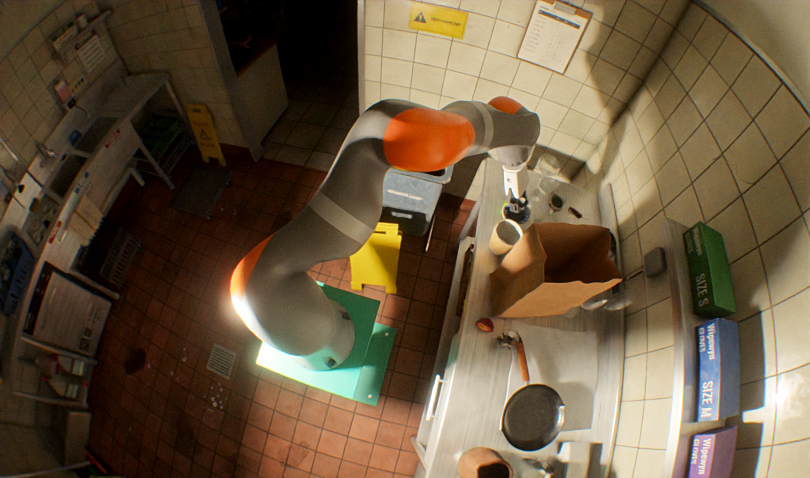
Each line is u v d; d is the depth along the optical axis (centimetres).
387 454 137.1
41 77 61.7
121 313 146.1
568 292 71.2
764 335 30.0
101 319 127.3
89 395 107.0
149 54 129.7
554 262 92.3
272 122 235.6
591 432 75.6
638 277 86.7
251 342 158.0
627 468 55.0
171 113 184.6
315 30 340.9
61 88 81.7
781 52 22.5
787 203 28.8
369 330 90.6
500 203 115.9
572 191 124.3
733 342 34.4
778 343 25.2
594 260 76.2
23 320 53.5
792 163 26.7
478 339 90.0
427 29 108.7
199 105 170.0
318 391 150.5
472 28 103.9
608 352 88.2
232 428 130.1
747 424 24.9
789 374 19.1
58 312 86.2
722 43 45.4
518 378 84.6
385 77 135.8
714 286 40.4
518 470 69.6
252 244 188.4
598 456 68.2
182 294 163.7
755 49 32.0
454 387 82.1
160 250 175.2
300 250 51.1
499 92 128.4
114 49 119.3
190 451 115.2
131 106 126.6
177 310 157.8
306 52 308.7
